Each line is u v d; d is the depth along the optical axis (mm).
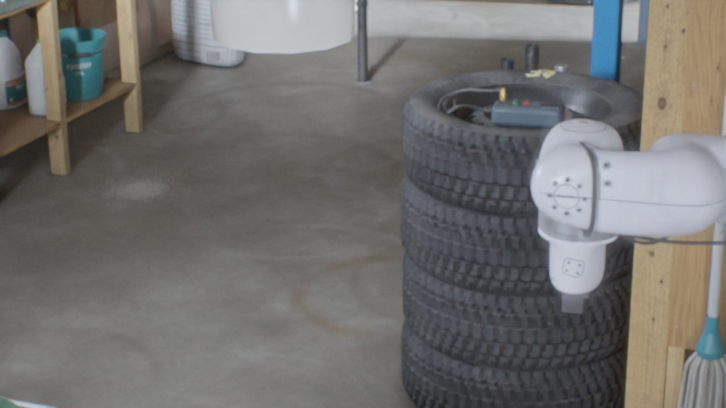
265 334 4335
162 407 3919
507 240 3517
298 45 124
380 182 5574
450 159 3524
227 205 5355
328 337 4312
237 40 125
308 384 4036
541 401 3673
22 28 6206
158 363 4163
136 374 4100
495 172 3470
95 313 4484
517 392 3658
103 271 4790
